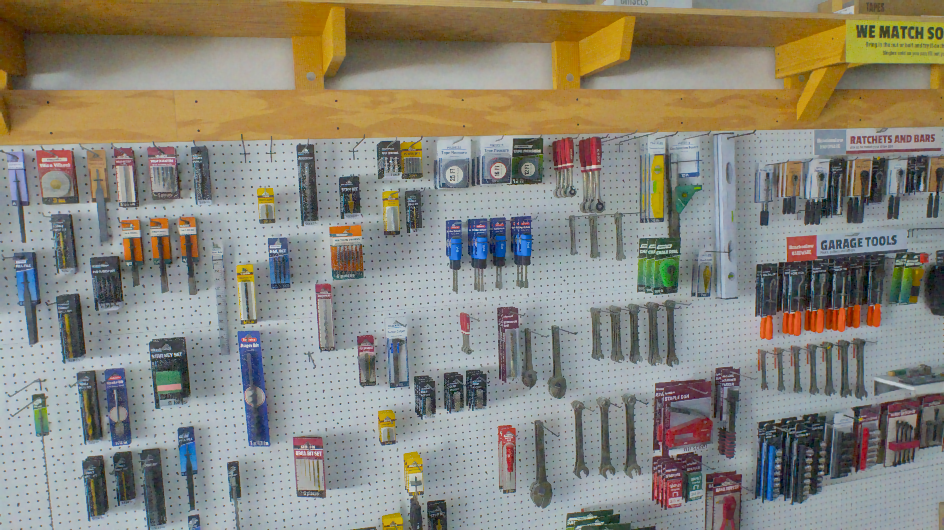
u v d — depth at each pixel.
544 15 2.097
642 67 2.575
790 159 2.726
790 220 2.747
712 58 2.654
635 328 2.531
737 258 2.692
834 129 2.774
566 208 2.478
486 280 2.414
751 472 2.784
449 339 2.393
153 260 2.064
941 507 3.046
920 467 3.031
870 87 2.869
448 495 2.434
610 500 2.615
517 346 2.389
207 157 2.079
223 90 2.114
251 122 2.143
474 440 2.446
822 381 2.849
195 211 2.136
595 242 2.459
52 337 2.052
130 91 2.044
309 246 2.239
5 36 1.869
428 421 2.393
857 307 2.784
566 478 2.557
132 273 2.047
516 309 2.371
